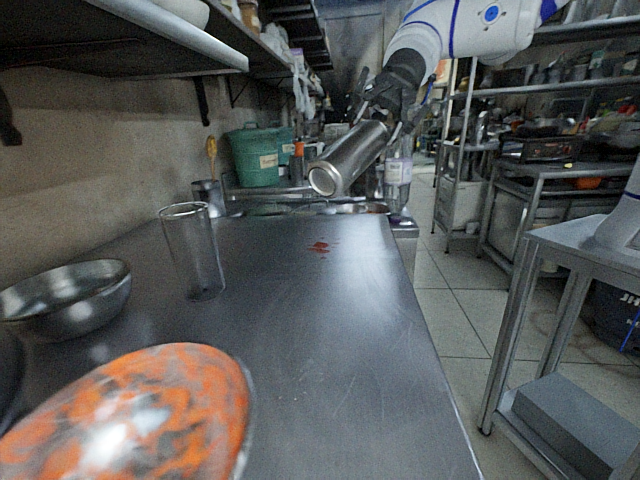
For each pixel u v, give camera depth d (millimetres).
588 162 1645
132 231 757
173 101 970
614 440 772
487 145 2021
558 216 1687
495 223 2040
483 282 1935
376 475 211
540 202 1684
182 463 137
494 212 2052
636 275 553
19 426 117
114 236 723
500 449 987
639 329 1248
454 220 2337
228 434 139
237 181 1455
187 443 144
